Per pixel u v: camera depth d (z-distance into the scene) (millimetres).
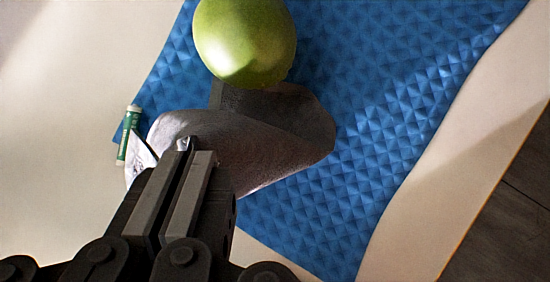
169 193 101
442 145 270
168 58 273
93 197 273
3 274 76
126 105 273
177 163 110
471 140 270
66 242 272
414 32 271
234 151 144
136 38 274
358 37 272
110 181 273
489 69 270
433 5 271
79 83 274
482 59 271
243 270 83
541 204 1158
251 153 155
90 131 274
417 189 270
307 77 272
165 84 272
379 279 269
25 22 276
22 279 76
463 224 269
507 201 1159
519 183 1159
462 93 270
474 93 270
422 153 269
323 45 272
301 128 255
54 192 273
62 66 275
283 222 270
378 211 269
